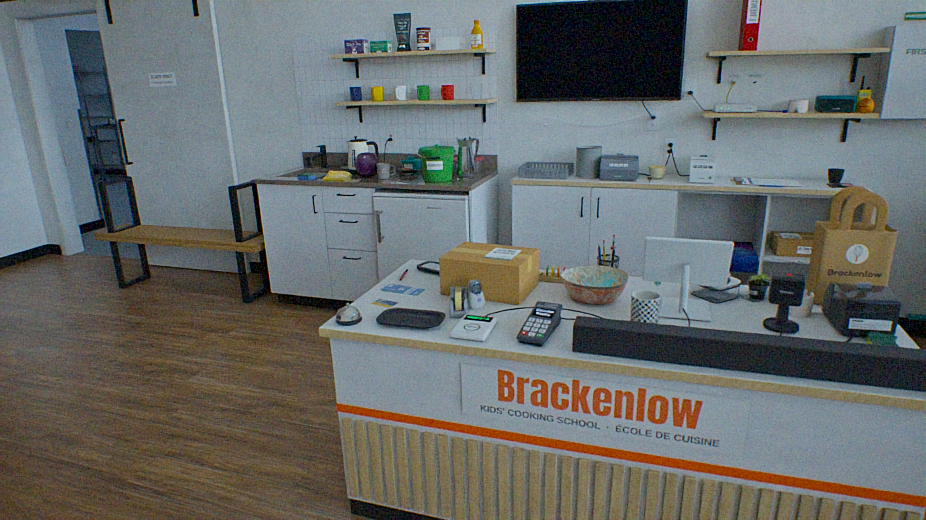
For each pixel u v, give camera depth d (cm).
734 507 161.8
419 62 382.3
